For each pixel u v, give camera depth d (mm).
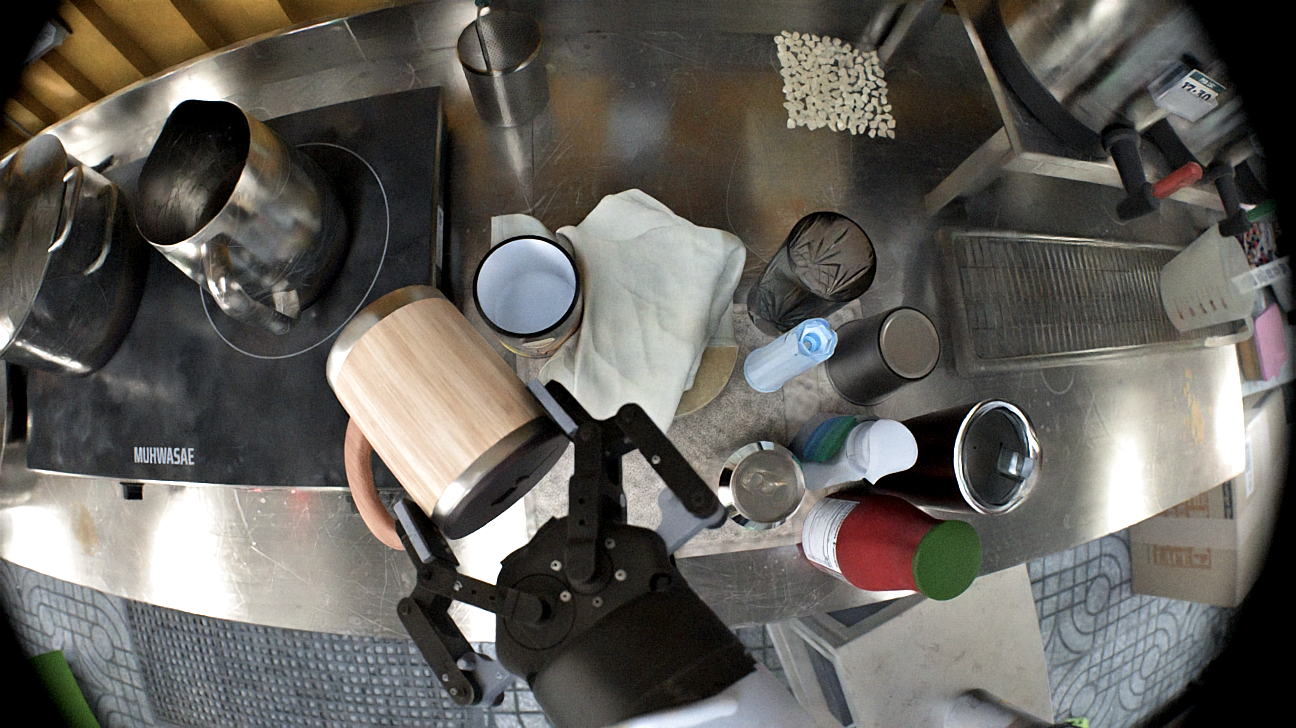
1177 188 311
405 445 262
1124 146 359
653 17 600
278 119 522
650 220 568
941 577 331
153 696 1198
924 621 713
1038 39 359
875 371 480
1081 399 572
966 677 697
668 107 610
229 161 439
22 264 312
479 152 595
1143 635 1316
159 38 501
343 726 1241
